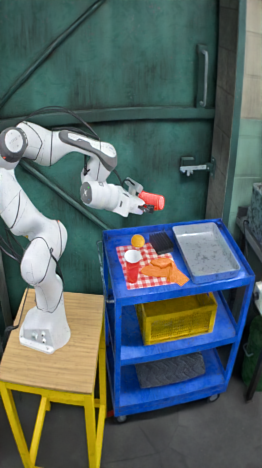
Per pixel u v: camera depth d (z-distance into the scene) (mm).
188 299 2030
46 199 2190
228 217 2083
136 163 2178
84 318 1526
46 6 1701
